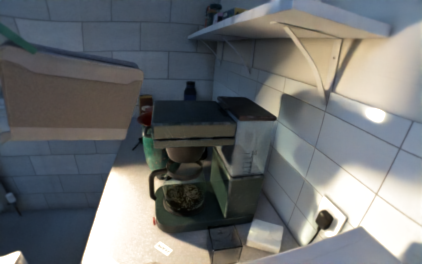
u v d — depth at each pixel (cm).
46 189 150.2
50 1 101.7
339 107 41.2
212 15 96.8
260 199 74.1
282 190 64.9
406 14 26.7
